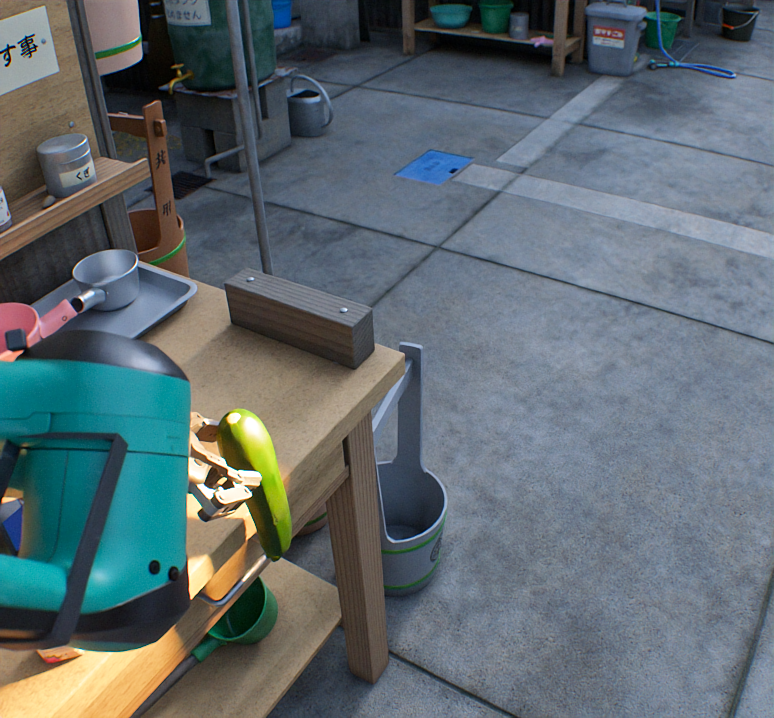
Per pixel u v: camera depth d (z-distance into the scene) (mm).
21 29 955
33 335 936
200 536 772
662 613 1543
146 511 389
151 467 395
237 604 1371
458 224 2977
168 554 398
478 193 3196
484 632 1539
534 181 3274
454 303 2529
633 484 1846
